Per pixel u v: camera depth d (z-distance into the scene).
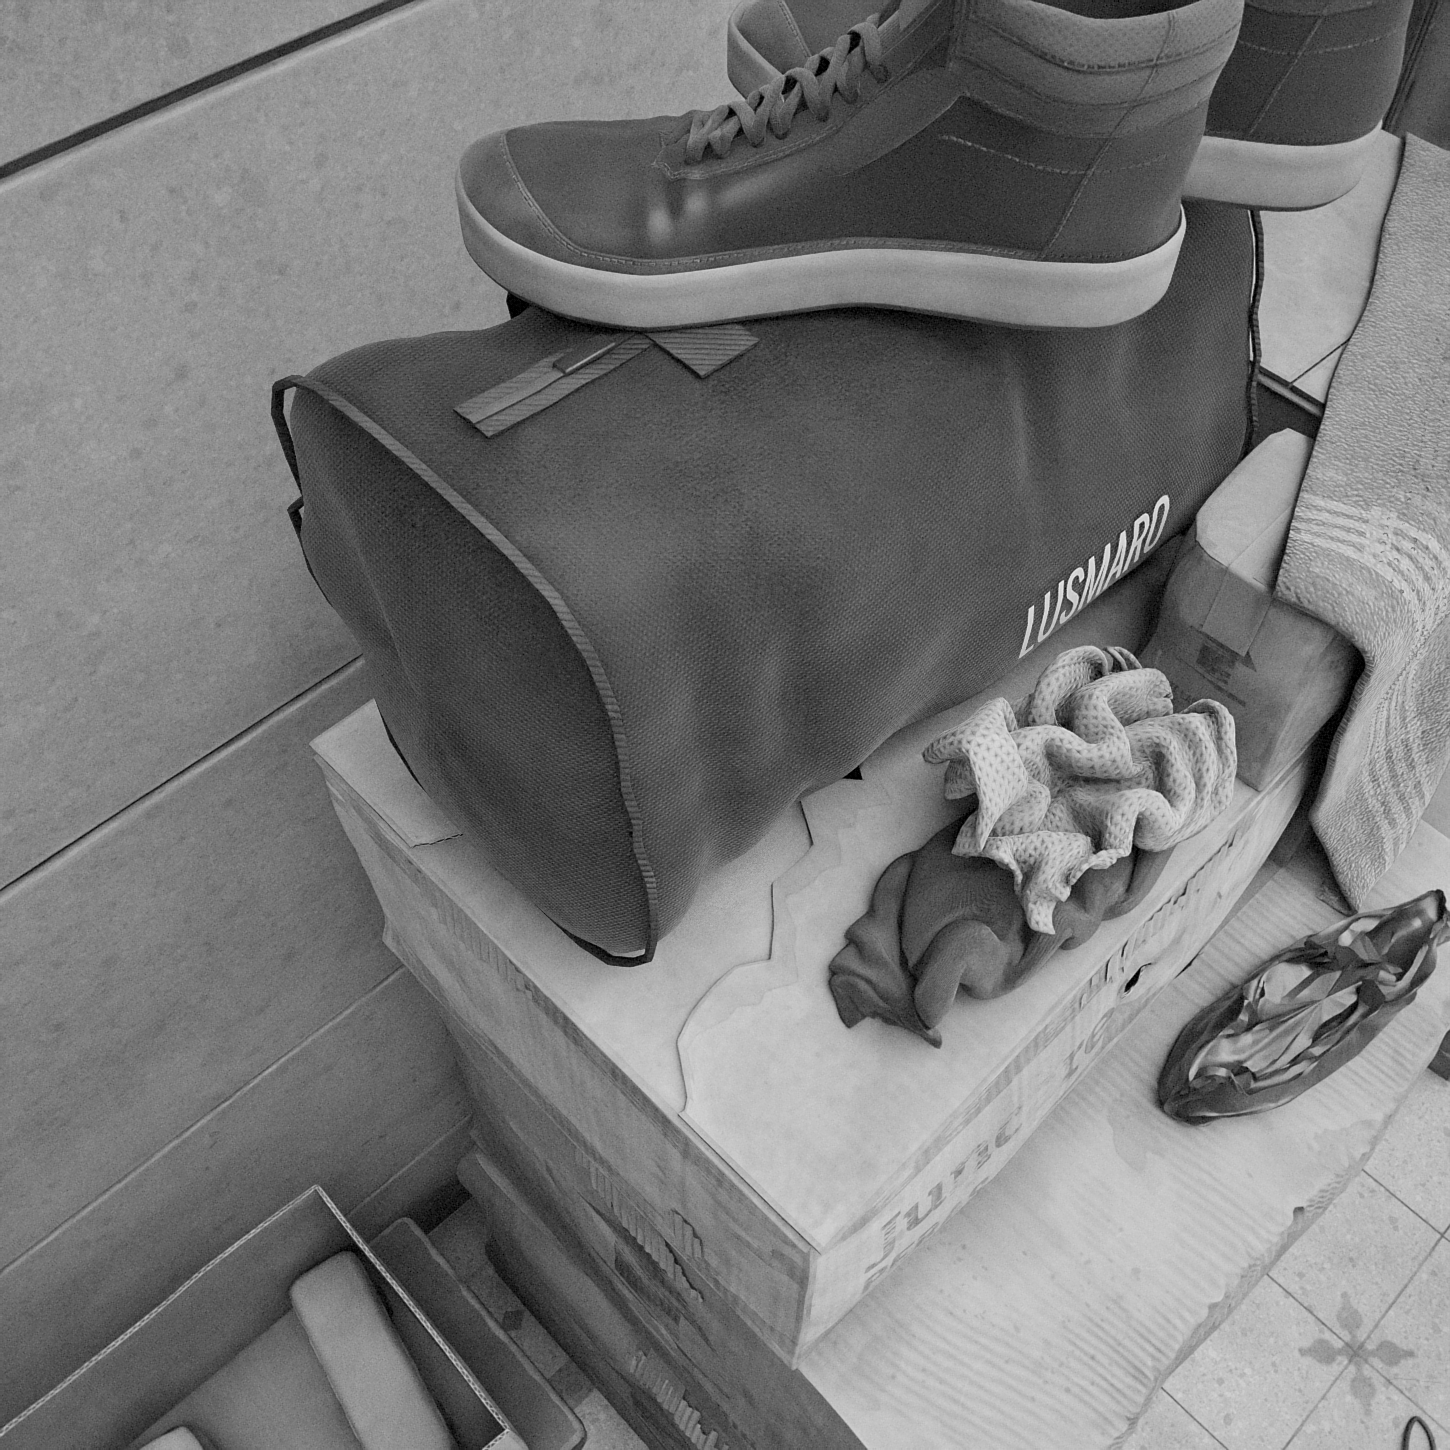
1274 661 0.735
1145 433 0.724
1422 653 0.818
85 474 0.757
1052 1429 0.855
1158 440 0.731
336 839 1.122
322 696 1.006
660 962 0.740
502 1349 1.283
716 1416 1.188
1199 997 0.978
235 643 0.914
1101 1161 0.914
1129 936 0.746
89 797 0.903
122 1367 1.128
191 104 0.674
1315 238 0.890
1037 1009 0.720
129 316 0.718
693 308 0.573
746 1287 0.794
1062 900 0.686
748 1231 0.714
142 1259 1.301
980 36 0.491
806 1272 0.702
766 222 0.554
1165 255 0.565
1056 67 0.480
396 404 0.558
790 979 0.731
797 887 0.762
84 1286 1.256
